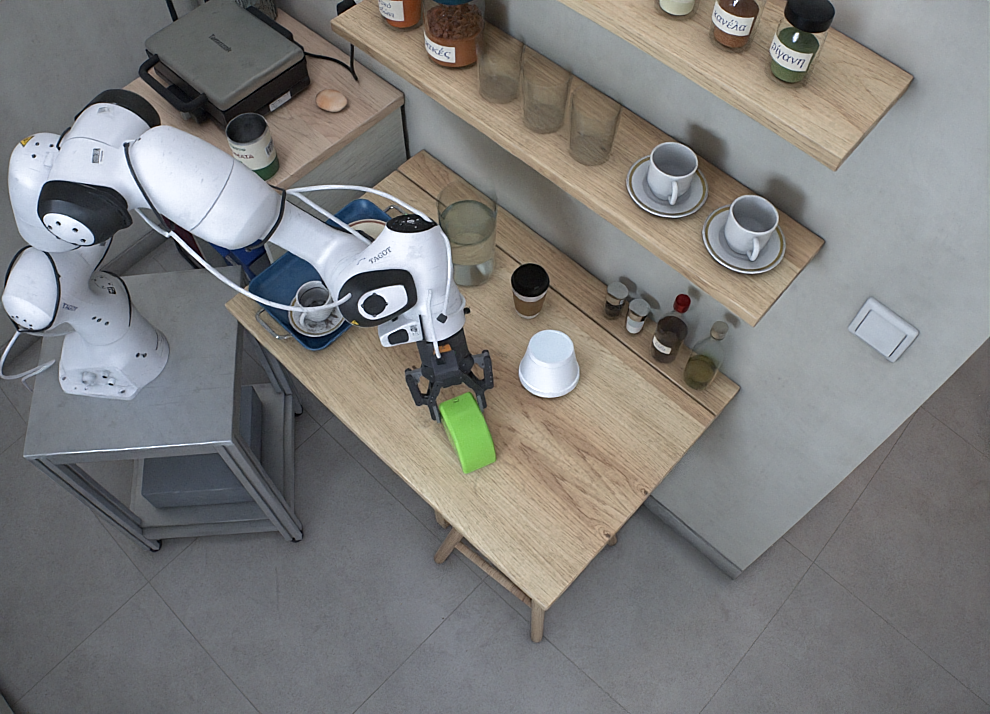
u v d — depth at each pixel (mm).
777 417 1398
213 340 1554
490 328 1470
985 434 2188
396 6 1184
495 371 1427
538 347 1358
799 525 2058
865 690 1846
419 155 1671
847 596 1964
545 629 1925
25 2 1653
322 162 1523
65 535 2008
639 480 1331
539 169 1110
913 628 1919
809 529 2052
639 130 1134
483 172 1573
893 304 1028
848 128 750
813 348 1208
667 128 1126
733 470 1637
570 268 1536
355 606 1945
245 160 1406
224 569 1981
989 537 2036
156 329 1536
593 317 1484
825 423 1307
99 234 956
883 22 780
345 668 1870
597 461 1347
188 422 1467
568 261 1544
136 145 939
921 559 2009
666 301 1415
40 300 1165
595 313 1488
